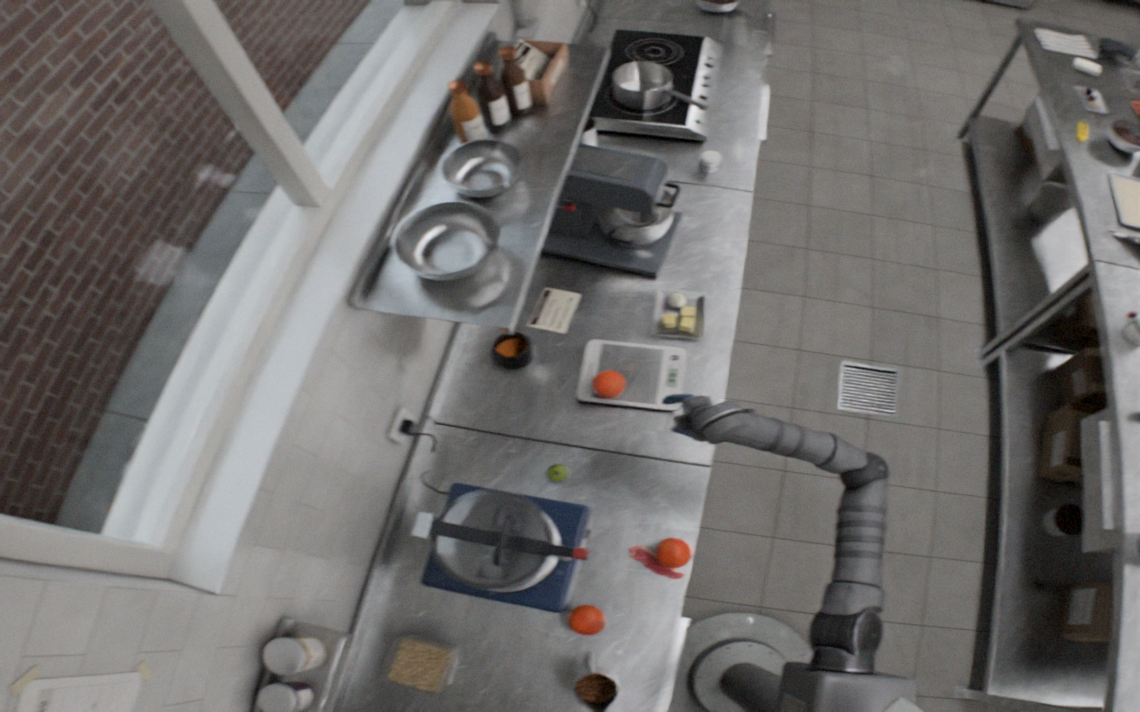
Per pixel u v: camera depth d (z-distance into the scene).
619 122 2.050
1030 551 2.040
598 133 2.116
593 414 1.671
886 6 3.772
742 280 2.848
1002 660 1.881
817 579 2.258
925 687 2.036
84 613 0.627
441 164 1.227
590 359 1.719
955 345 2.636
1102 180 1.924
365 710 1.369
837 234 2.930
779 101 3.358
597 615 1.369
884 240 2.901
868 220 2.957
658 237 1.777
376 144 1.268
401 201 1.231
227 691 0.932
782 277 2.842
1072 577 1.978
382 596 1.493
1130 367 1.610
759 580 2.275
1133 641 1.279
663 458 1.606
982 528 2.280
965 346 2.630
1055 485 2.137
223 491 0.957
